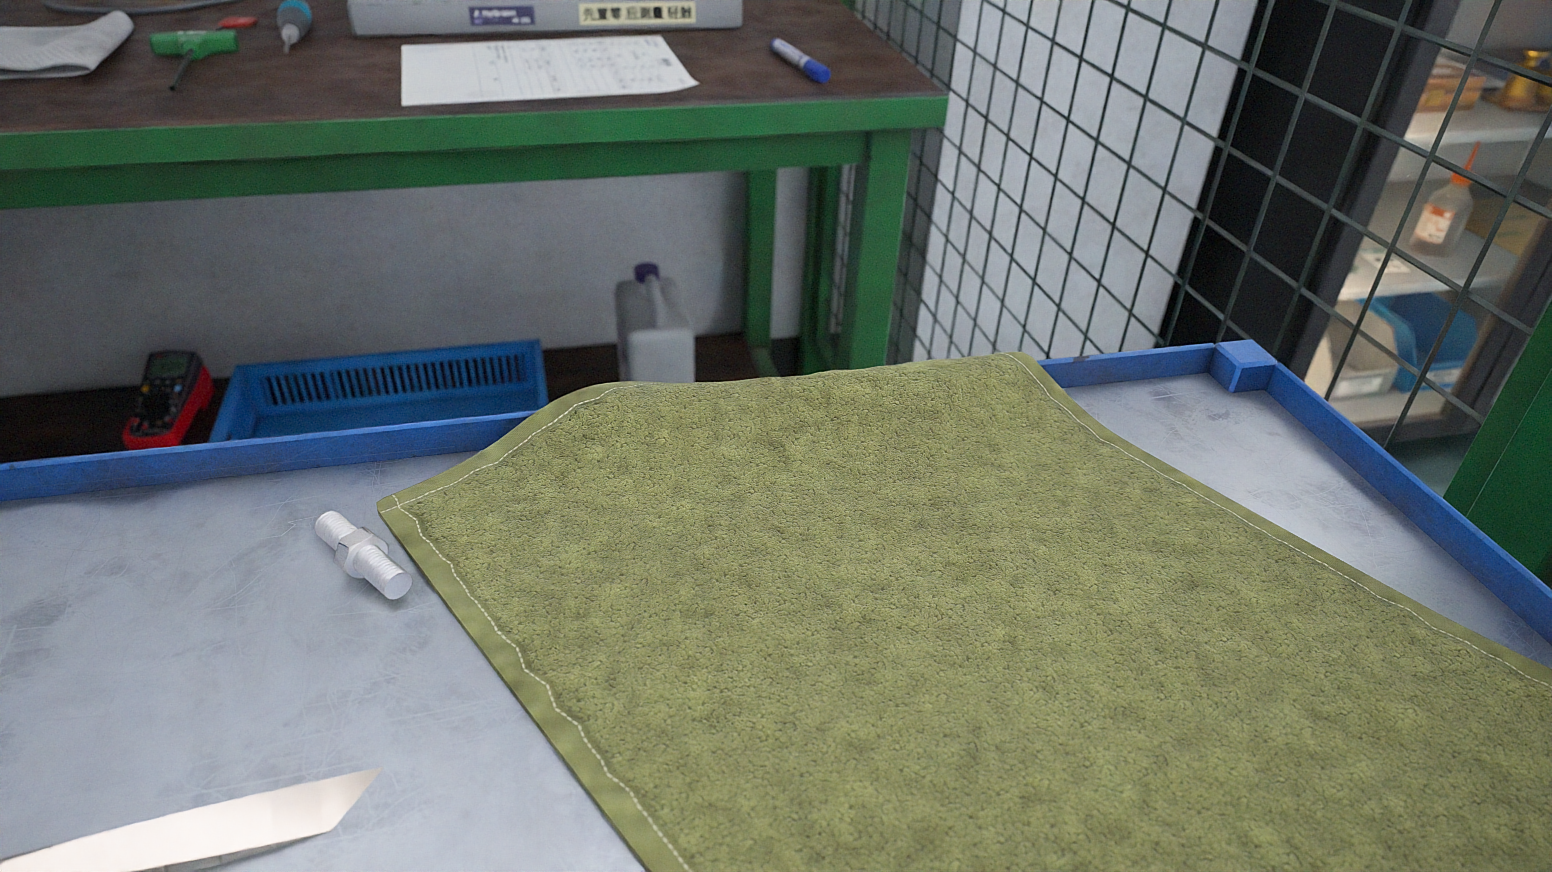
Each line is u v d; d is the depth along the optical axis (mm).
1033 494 461
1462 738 358
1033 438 493
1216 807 332
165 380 1647
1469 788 342
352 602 397
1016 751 347
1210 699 369
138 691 358
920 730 352
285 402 1731
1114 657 383
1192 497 464
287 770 335
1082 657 383
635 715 353
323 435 456
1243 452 501
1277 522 458
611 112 1014
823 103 1060
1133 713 362
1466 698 373
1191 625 398
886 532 436
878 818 324
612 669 369
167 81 1019
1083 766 343
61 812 319
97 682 361
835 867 310
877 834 319
